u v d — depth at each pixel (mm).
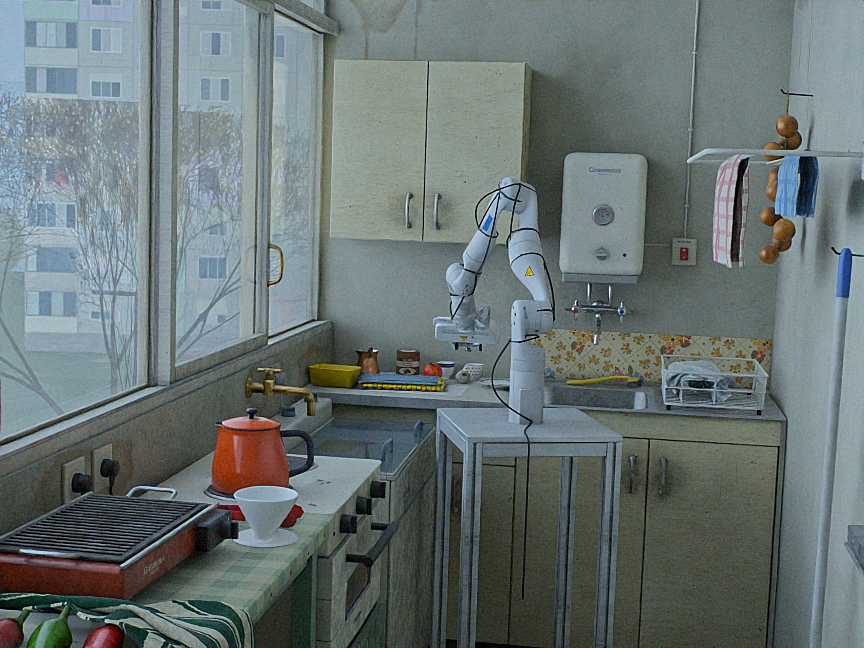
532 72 4245
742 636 3828
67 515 2101
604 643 3332
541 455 3236
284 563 2152
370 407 3955
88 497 2217
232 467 2600
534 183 4282
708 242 4212
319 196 4368
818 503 3111
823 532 2593
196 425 3045
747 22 4120
